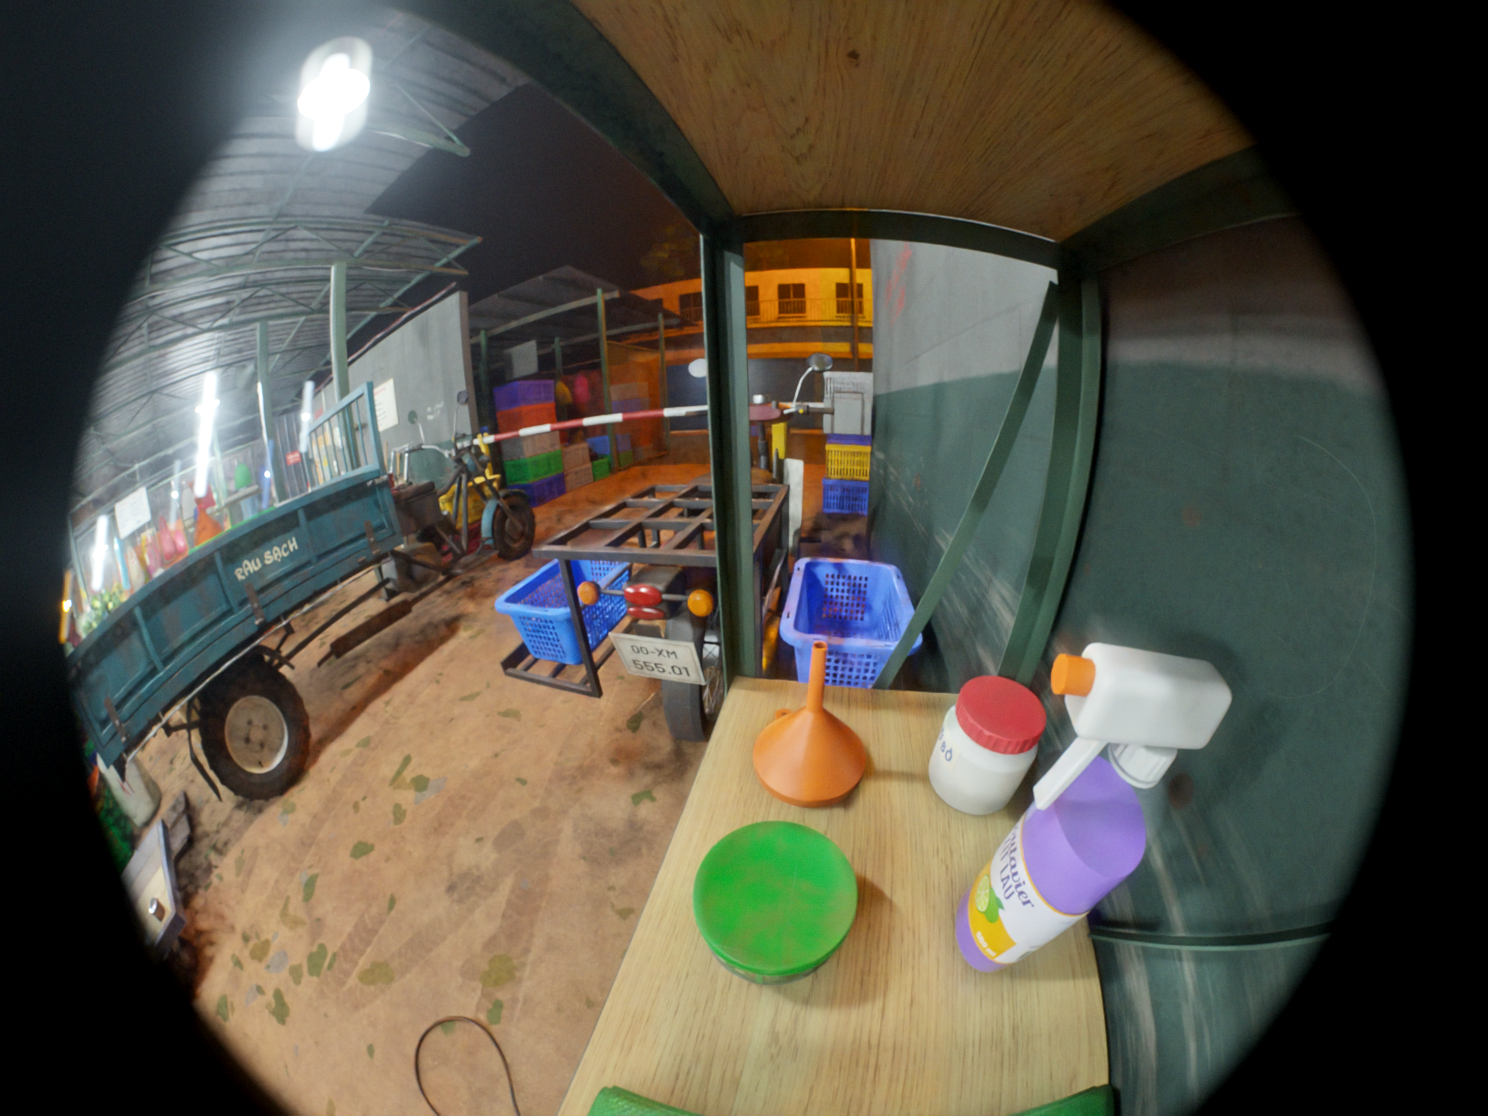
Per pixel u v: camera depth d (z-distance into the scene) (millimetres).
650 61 80
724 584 457
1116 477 256
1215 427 122
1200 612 153
